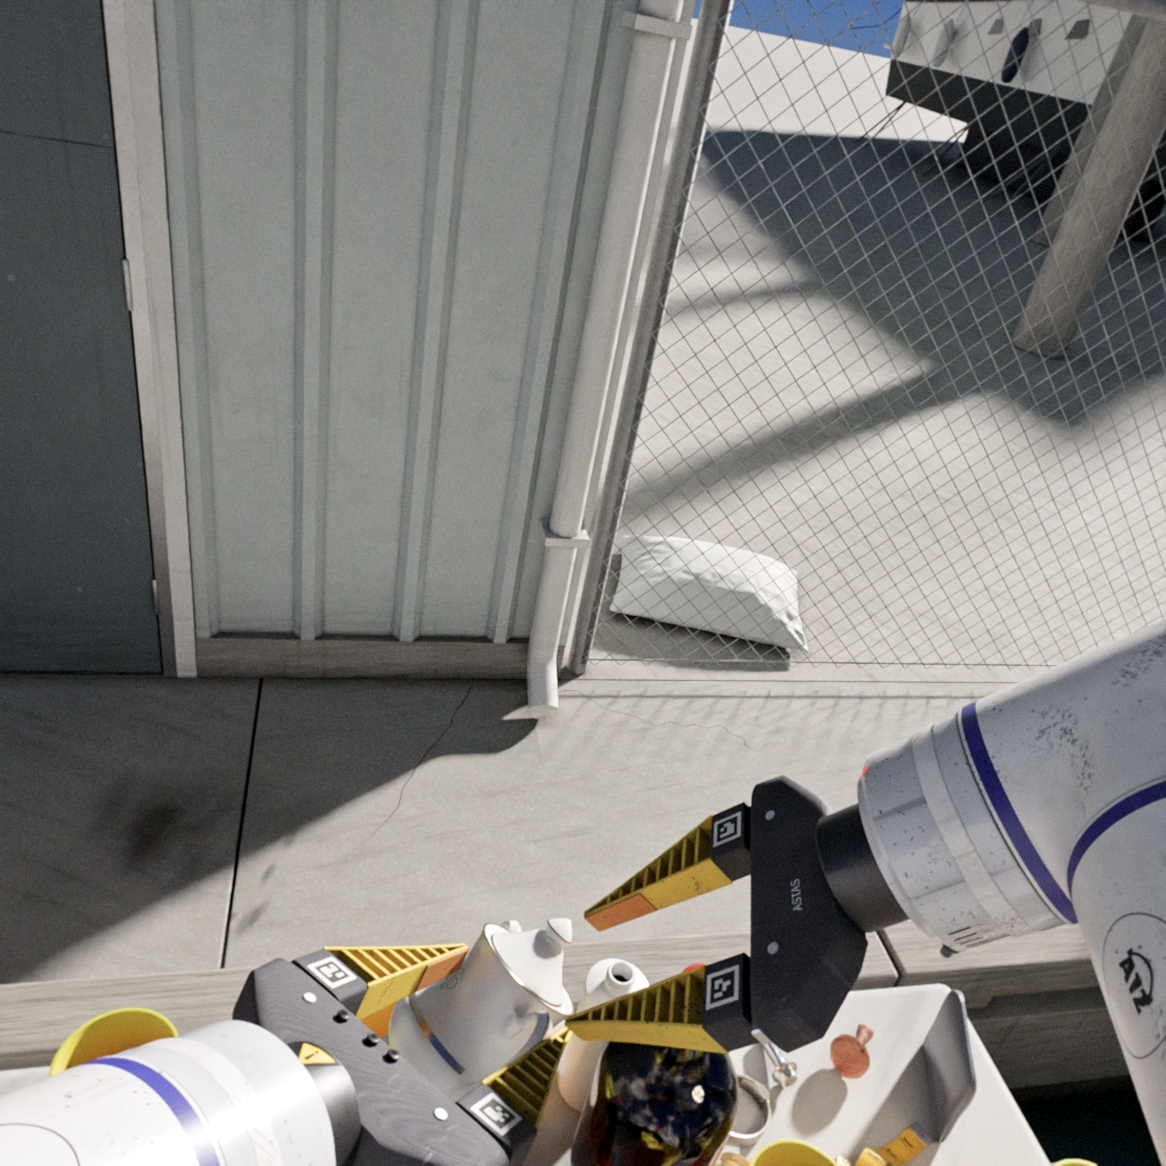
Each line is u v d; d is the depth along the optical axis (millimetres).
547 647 2457
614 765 2395
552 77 1823
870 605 3314
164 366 1948
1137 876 308
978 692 2968
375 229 1912
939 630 3253
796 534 3680
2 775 2035
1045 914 382
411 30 1734
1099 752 352
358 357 2051
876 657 3038
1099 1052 2147
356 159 1834
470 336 2076
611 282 1949
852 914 429
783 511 3835
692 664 2827
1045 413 5599
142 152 1728
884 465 4452
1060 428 5405
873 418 4988
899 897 405
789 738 2610
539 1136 775
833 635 3105
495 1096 427
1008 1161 829
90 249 1807
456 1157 376
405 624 2440
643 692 2668
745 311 6363
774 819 494
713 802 2346
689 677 2770
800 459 4333
